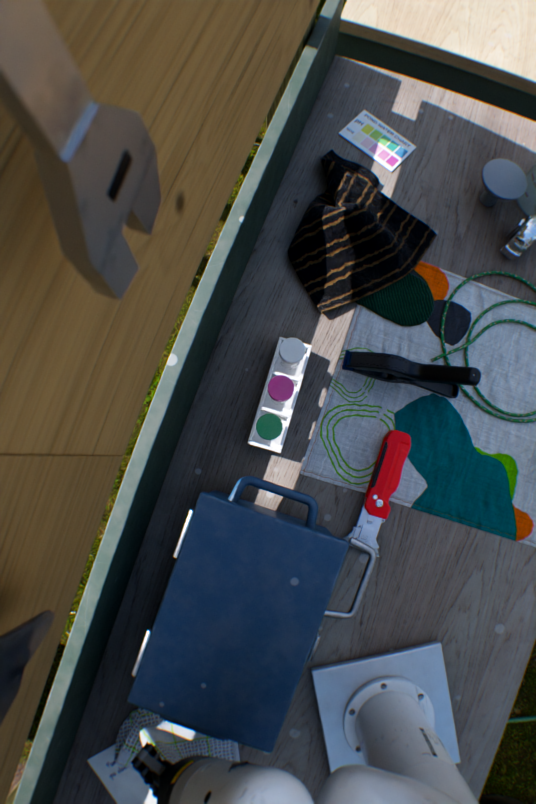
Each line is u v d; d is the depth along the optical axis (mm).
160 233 318
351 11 701
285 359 531
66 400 268
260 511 494
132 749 520
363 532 570
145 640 475
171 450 574
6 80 87
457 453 596
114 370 327
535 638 563
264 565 473
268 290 627
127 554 518
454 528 584
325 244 610
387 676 545
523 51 693
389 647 562
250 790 255
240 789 257
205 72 280
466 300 626
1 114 140
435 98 676
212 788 280
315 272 619
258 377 610
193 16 235
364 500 579
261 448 597
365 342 617
